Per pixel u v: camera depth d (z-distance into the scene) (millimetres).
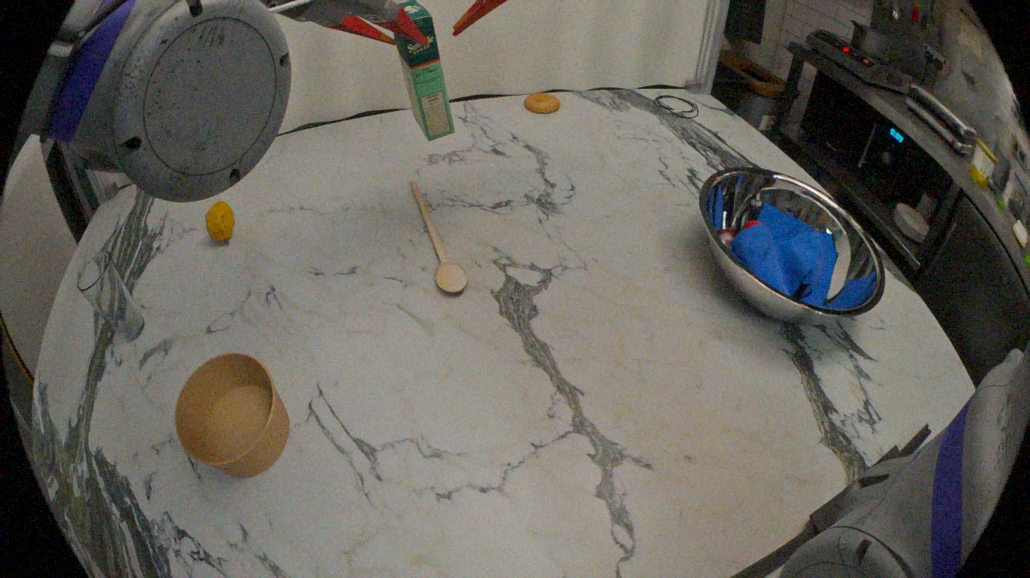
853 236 618
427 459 451
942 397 468
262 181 827
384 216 739
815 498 400
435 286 629
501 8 941
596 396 512
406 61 480
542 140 931
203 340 539
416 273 646
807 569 177
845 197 1563
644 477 439
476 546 385
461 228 719
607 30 1042
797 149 1460
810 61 1223
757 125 1623
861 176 1283
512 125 979
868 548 134
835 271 641
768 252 603
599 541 390
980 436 91
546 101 1020
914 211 1114
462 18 503
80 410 406
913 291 643
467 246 689
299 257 665
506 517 409
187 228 721
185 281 620
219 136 153
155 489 366
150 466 387
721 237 702
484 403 503
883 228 1130
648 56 1126
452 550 381
